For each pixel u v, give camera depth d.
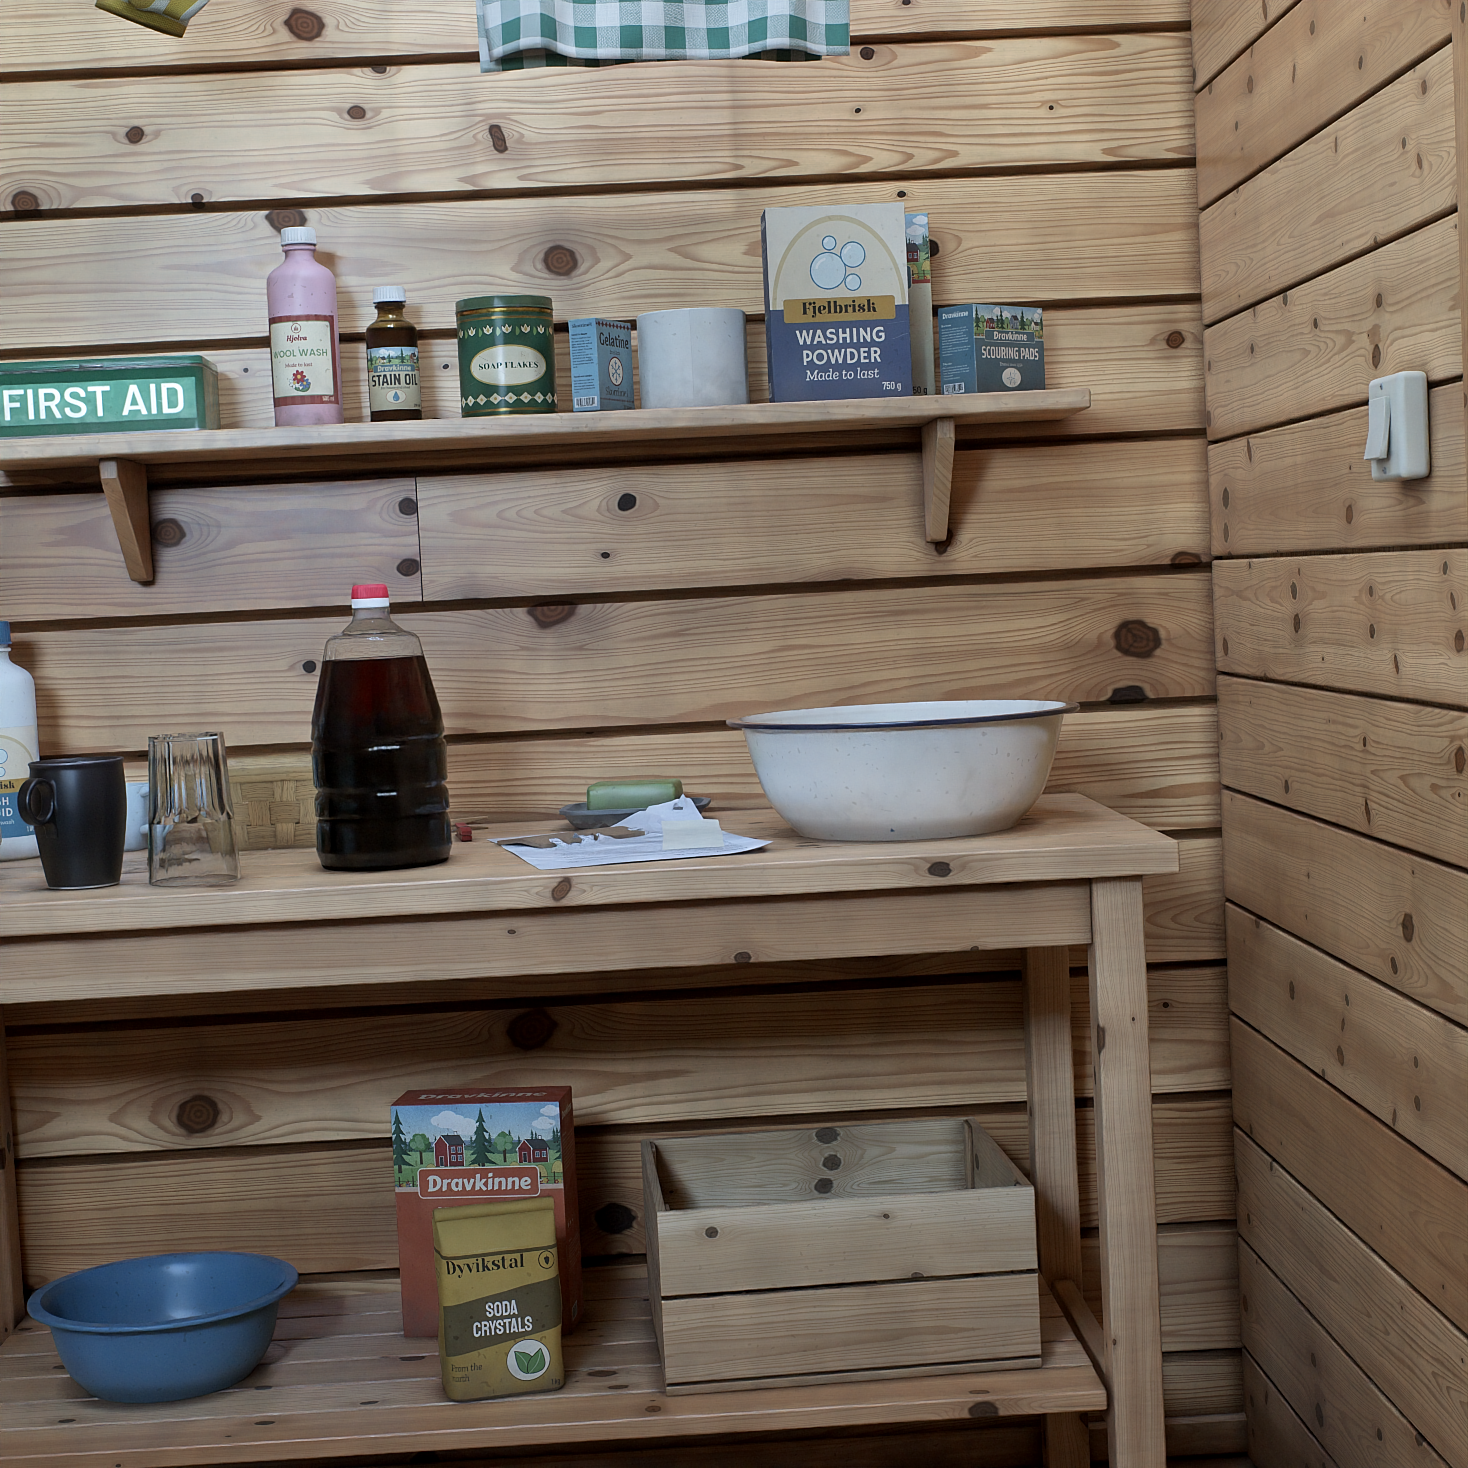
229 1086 2.577
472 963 2.110
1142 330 2.563
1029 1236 2.207
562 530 2.555
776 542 2.563
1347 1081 2.158
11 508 2.534
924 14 2.536
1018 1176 2.245
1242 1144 2.574
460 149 2.528
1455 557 1.796
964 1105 2.619
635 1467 2.602
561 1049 2.587
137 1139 2.577
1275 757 2.352
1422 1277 1.968
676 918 2.114
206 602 2.547
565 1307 2.383
